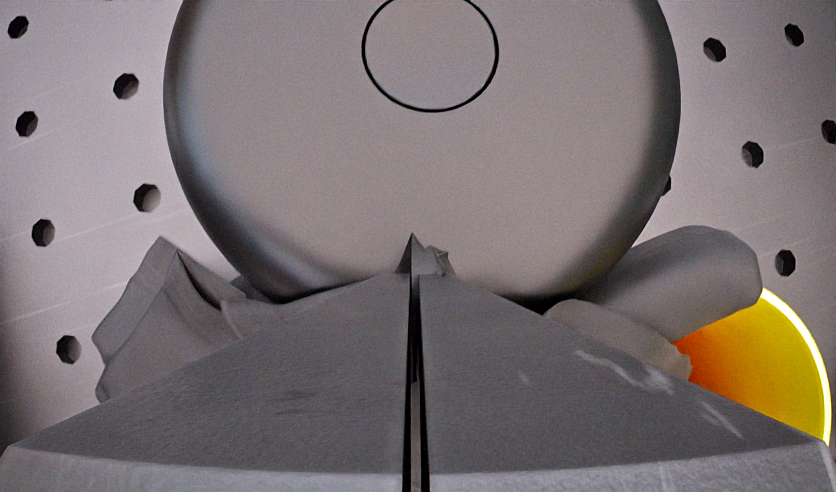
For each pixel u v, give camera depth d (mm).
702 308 159
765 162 296
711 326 201
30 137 280
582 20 144
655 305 155
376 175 138
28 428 266
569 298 146
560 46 143
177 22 145
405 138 139
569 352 65
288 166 138
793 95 301
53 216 277
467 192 139
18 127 283
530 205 139
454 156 139
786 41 304
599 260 143
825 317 290
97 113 283
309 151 138
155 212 280
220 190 138
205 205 140
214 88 139
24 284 273
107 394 254
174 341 261
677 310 157
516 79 142
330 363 62
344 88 140
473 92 141
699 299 157
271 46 140
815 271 292
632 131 142
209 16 141
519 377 57
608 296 156
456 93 141
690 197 292
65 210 277
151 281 274
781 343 171
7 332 270
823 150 299
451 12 143
